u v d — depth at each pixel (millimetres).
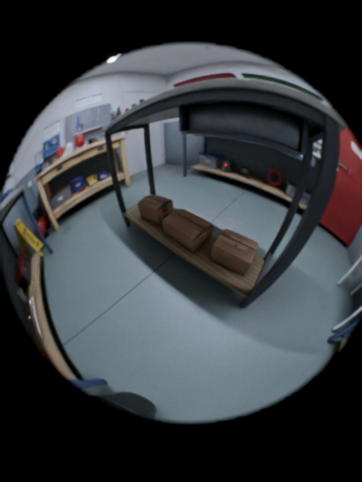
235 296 659
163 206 820
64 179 1231
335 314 300
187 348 445
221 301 643
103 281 702
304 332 359
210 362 377
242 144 1667
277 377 178
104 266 792
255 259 657
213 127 302
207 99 189
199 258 676
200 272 791
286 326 447
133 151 2092
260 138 221
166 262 846
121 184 2003
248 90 117
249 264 517
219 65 557
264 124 205
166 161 2889
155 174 2267
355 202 439
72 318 434
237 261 553
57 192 1144
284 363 247
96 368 223
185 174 2054
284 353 308
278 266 328
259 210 1331
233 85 118
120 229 1094
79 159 1013
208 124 303
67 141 887
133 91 1096
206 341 473
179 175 2152
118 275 751
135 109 304
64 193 1122
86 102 618
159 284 726
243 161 1851
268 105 127
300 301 542
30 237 582
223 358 388
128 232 1064
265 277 399
